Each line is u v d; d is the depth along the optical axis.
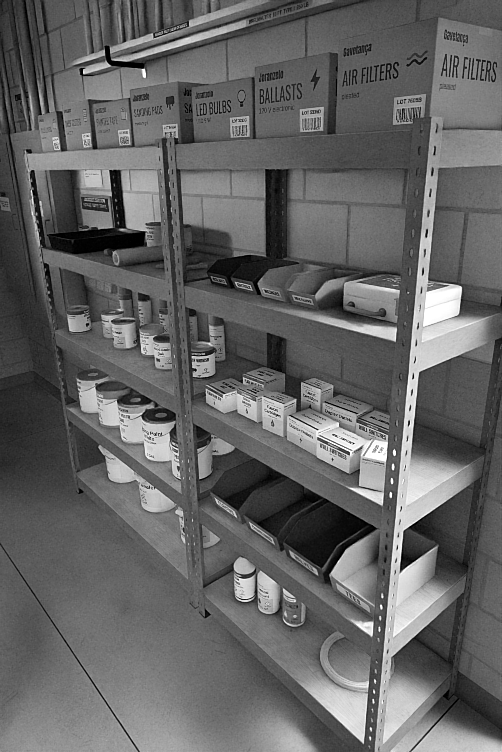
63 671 2.065
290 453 1.610
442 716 1.872
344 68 1.201
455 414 1.669
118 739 1.817
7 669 2.079
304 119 1.316
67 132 2.306
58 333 2.803
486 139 1.153
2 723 1.878
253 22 1.791
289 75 1.316
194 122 1.621
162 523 2.702
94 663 2.096
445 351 1.277
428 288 1.344
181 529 2.541
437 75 1.054
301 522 1.823
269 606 2.130
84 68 2.714
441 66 1.054
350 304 1.416
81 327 2.777
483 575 1.740
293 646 2.004
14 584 2.500
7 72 3.620
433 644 1.974
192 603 2.354
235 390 1.879
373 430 1.617
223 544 2.545
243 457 2.440
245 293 1.671
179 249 1.754
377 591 1.443
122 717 1.889
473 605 1.798
